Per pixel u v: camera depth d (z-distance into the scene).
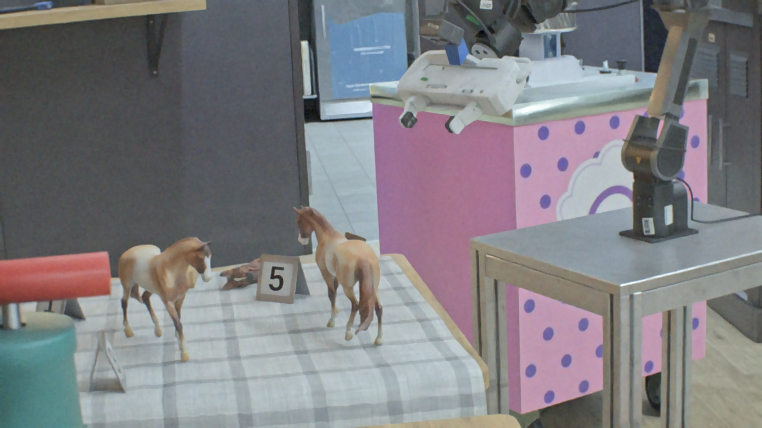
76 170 4.772
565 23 3.094
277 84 5.002
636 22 5.541
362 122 8.633
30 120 4.673
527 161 2.850
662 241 1.951
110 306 1.861
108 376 1.556
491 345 2.044
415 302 1.810
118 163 4.827
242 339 1.678
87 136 4.764
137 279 1.634
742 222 2.044
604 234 2.015
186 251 1.577
